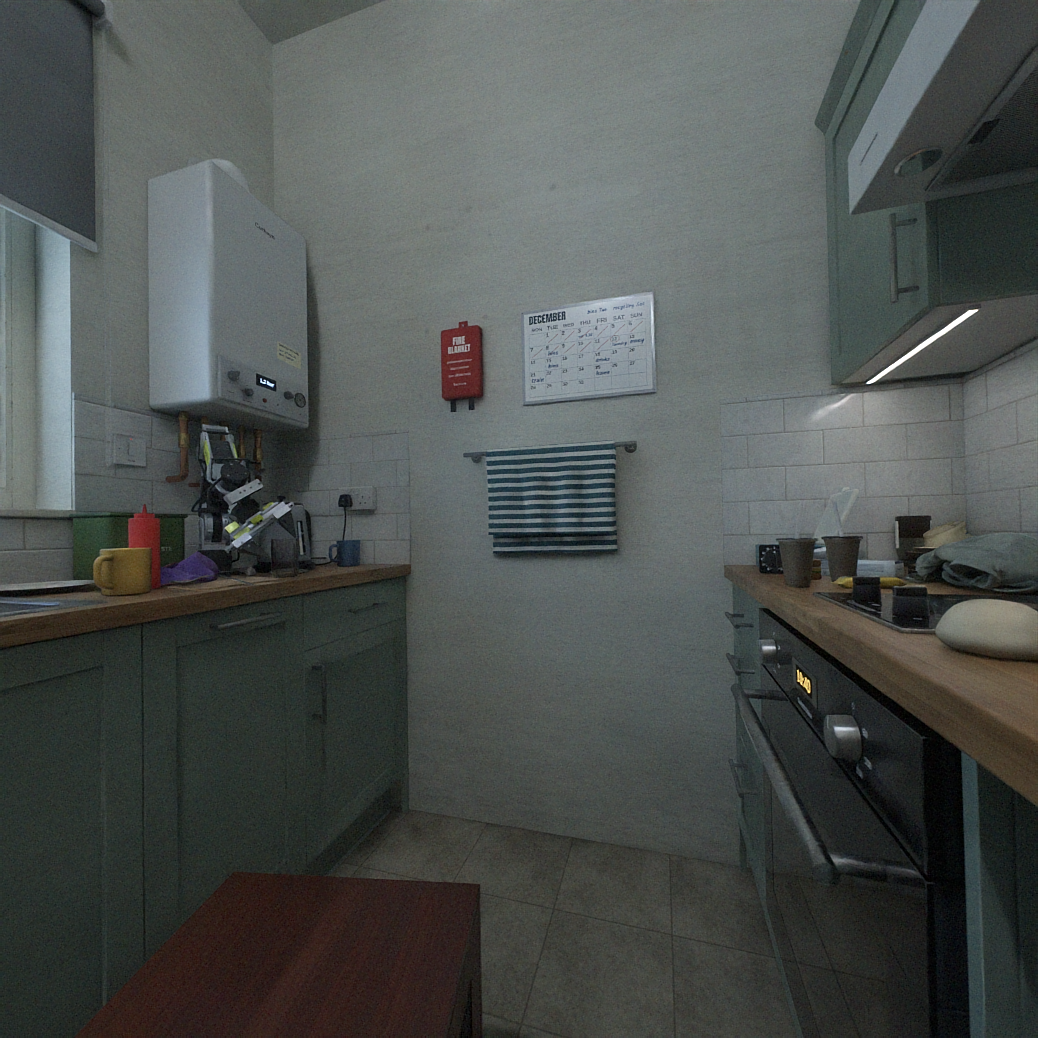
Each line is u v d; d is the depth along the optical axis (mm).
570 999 1013
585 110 1556
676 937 1162
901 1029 385
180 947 608
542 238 1595
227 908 671
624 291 1514
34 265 1286
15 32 1139
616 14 1528
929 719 338
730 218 1424
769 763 585
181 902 915
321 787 1283
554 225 1583
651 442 1486
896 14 943
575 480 1468
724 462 1416
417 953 593
